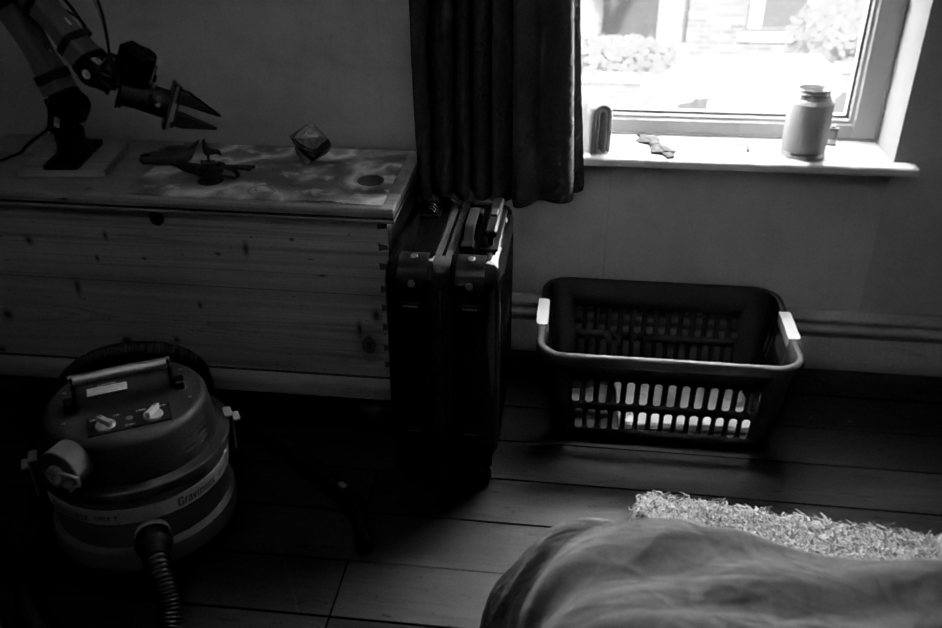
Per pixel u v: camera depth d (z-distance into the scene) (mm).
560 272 2350
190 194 1928
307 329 2053
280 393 2280
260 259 1981
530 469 2013
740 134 2275
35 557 1726
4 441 2111
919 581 808
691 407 2026
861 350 2326
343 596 1689
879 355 2327
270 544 1809
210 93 2236
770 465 2026
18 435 2131
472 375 1824
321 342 2065
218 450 1698
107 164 2052
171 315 2080
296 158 2133
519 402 2243
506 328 1987
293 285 2002
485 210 1960
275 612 1657
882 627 765
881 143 2202
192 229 1966
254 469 2015
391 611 1657
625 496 1934
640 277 2329
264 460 2044
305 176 2026
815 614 786
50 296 2095
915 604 791
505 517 1876
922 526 1856
